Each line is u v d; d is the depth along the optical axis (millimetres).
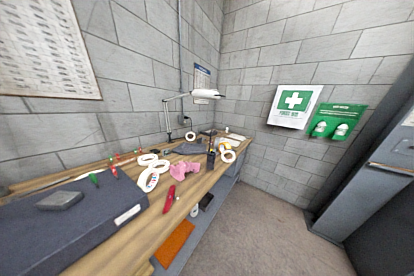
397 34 763
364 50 855
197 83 1251
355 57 887
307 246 1071
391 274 724
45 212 304
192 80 1181
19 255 223
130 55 682
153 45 773
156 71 840
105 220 300
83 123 596
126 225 361
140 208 387
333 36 916
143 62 751
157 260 750
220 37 1375
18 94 425
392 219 808
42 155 514
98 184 413
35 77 444
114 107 688
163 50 840
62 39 471
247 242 1056
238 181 1835
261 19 1136
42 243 243
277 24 1081
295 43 1052
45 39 439
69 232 266
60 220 289
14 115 433
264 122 1421
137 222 372
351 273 916
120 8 591
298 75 1107
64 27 467
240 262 916
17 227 266
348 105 978
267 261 938
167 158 791
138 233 343
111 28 584
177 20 865
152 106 891
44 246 239
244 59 1332
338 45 916
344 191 960
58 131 533
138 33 685
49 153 529
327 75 999
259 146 1554
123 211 336
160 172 626
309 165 1287
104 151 708
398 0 727
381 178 817
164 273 697
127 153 805
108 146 719
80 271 260
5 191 412
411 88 787
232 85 1507
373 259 839
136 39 685
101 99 624
